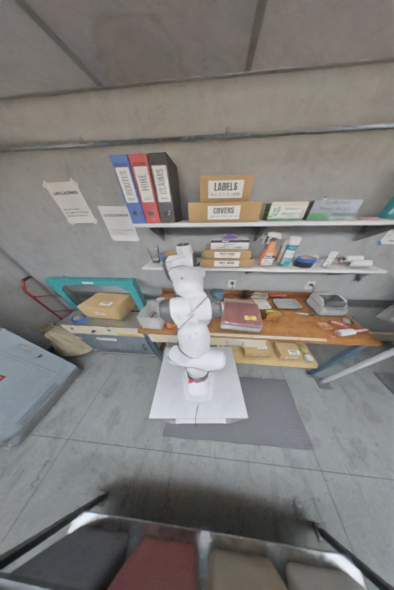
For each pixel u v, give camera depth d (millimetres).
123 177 657
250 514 823
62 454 1040
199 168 804
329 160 741
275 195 865
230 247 929
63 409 1277
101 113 688
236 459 1004
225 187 679
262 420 1183
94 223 1075
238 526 793
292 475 940
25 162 846
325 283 1306
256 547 627
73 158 816
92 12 391
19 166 862
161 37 451
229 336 985
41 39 450
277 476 938
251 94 617
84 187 914
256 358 1471
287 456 1012
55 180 899
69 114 698
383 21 423
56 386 1308
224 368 882
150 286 1515
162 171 631
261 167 781
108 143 746
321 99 612
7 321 1385
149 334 1076
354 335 972
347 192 828
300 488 896
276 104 630
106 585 483
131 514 830
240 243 908
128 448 1060
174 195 745
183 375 841
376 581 515
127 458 1018
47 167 855
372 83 576
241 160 767
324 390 1372
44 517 826
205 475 946
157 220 783
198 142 732
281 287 1382
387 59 531
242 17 408
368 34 454
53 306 1779
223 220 768
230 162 776
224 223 762
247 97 623
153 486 912
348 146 701
